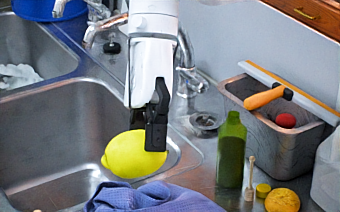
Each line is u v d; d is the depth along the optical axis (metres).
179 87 1.843
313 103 1.506
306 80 1.585
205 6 1.857
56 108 1.947
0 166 1.932
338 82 1.495
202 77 1.798
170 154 1.689
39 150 1.979
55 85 1.916
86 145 2.054
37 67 2.360
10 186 1.976
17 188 1.984
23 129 1.919
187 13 1.945
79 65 2.008
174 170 1.584
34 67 2.387
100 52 2.066
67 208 1.470
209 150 1.644
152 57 1.012
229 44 1.810
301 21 1.689
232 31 1.782
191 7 1.918
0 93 1.870
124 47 2.095
